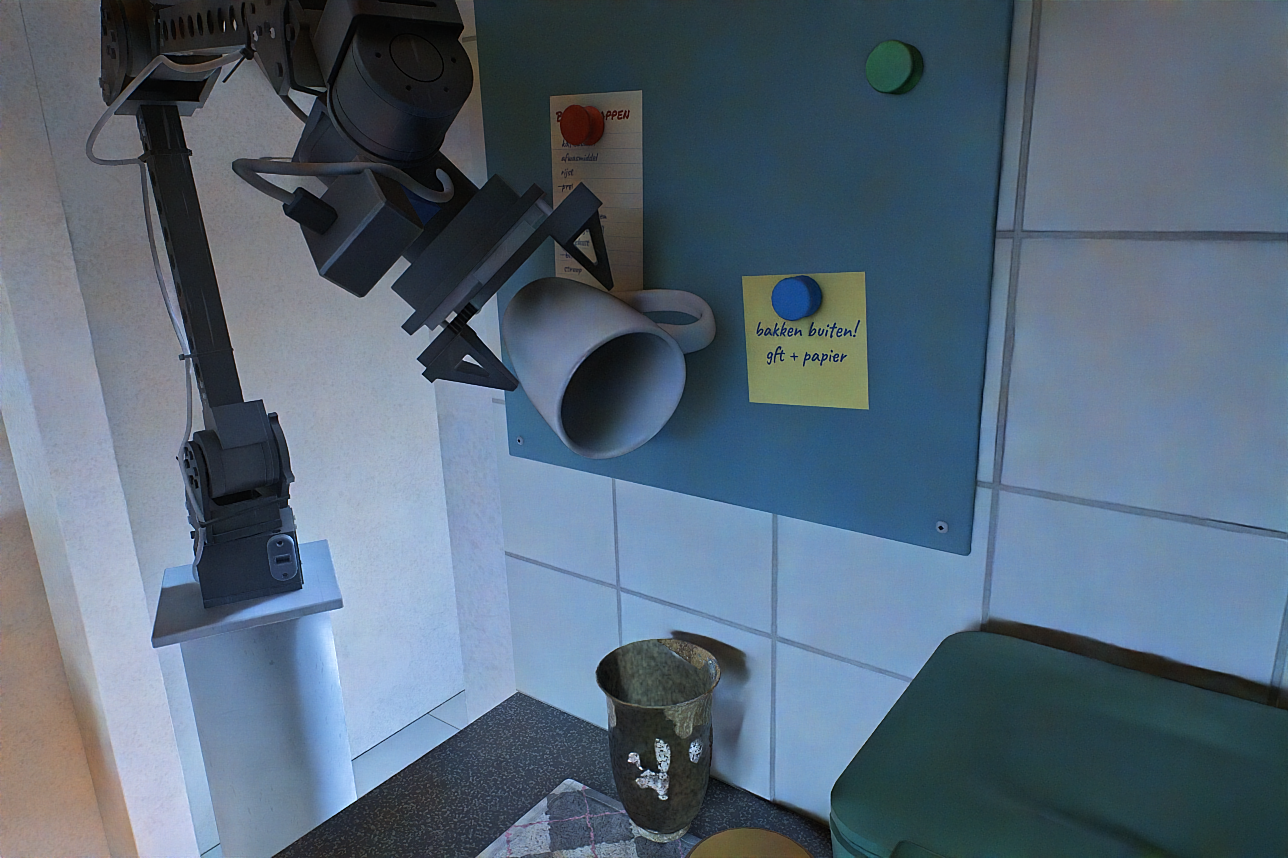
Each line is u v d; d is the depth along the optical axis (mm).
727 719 604
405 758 2087
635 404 517
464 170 641
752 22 464
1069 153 395
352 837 581
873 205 448
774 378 508
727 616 582
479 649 774
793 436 510
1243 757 338
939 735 351
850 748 547
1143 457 407
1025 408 433
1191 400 389
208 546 867
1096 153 388
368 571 2048
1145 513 412
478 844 571
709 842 541
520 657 728
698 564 586
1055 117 395
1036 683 386
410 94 396
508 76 575
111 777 1525
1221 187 364
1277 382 369
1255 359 371
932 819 307
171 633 830
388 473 2056
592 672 678
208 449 825
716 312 521
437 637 2257
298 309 1808
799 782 579
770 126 472
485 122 597
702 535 578
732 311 515
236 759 907
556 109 557
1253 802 314
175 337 1614
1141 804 315
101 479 1406
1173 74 365
